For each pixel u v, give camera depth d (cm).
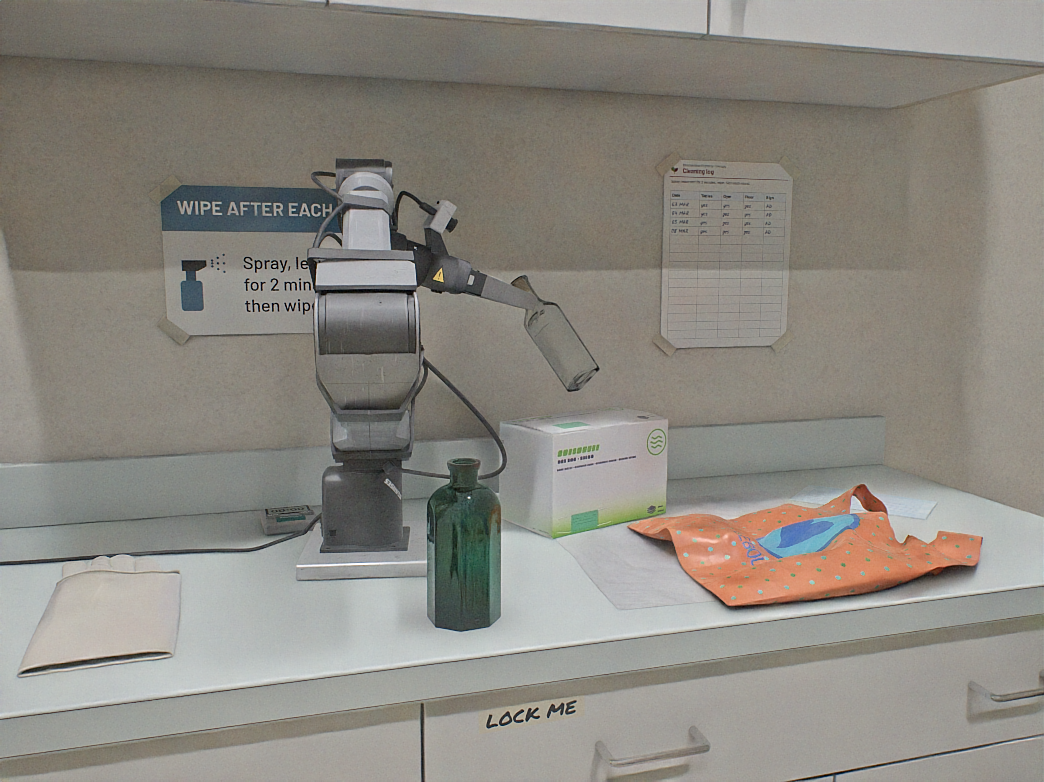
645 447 112.6
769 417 140.7
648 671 82.5
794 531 100.8
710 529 98.5
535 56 104.0
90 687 68.7
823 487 129.6
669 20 93.2
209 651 75.1
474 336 125.2
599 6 90.9
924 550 92.2
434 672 73.8
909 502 121.2
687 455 134.8
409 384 72.0
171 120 110.4
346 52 102.2
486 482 126.2
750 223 134.7
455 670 74.3
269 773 73.5
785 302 138.3
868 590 87.2
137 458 112.6
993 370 152.1
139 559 95.8
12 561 96.0
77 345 110.8
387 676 72.7
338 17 87.6
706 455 135.7
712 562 95.7
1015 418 154.9
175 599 85.3
